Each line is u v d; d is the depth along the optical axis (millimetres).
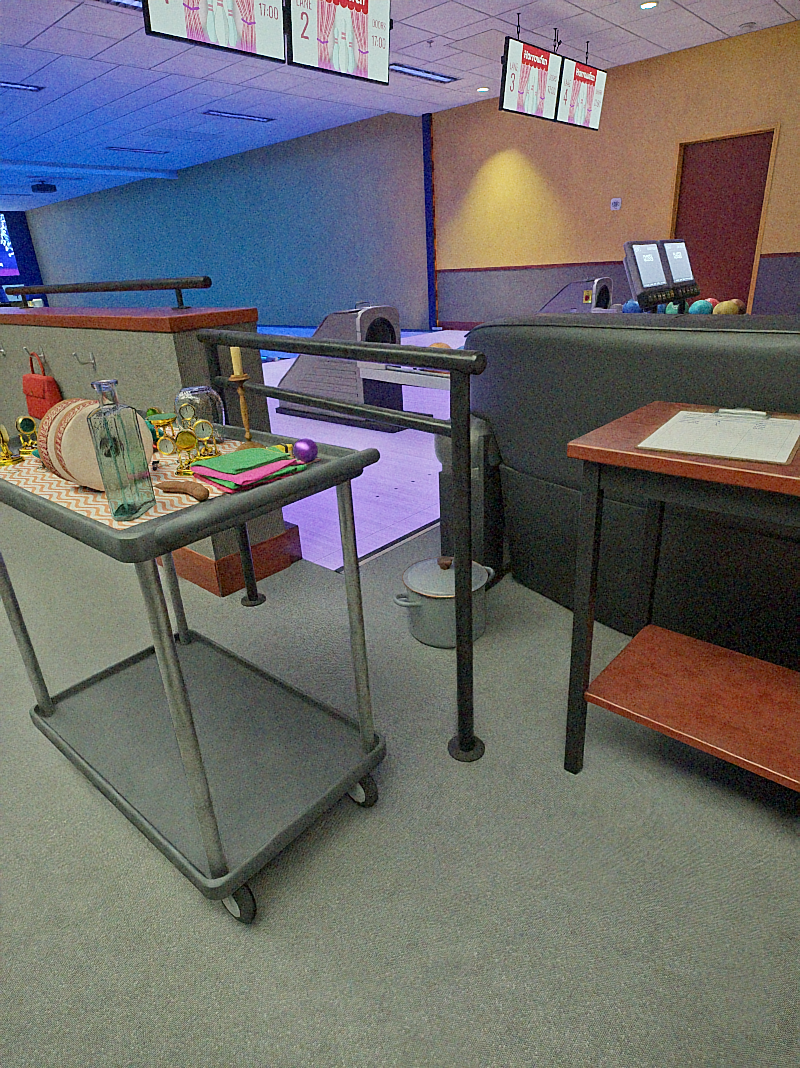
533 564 2060
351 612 1166
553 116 6242
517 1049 918
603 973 1007
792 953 1019
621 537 1684
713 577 1542
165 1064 925
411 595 1857
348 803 1355
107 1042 956
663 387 1417
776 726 1186
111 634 2056
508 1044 924
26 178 13611
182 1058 931
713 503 1000
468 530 1248
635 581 1728
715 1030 926
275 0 3827
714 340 1314
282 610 2137
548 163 8276
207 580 2273
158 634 853
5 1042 964
